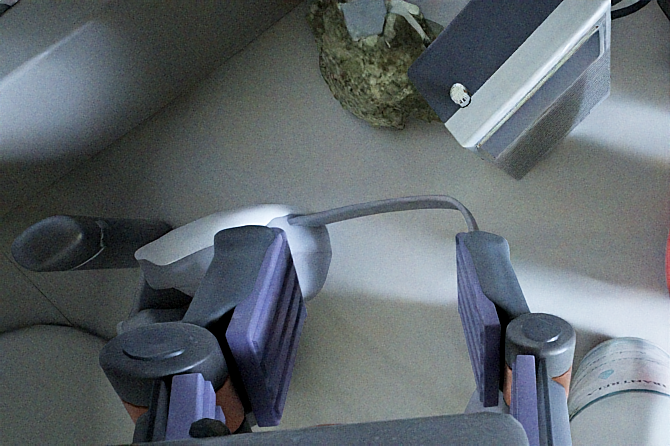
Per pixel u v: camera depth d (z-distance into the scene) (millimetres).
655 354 297
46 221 290
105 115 314
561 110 261
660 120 316
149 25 276
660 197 326
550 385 111
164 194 344
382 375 365
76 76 282
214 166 338
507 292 126
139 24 272
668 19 304
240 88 327
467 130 207
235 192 341
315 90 324
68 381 359
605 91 296
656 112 315
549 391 109
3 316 370
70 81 283
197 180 341
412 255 344
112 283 360
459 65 202
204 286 114
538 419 96
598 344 351
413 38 272
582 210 330
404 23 268
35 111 290
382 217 339
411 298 351
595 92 281
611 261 337
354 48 275
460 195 333
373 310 354
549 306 346
